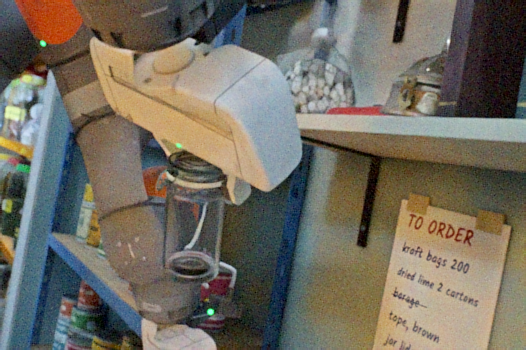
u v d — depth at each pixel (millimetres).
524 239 799
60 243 1910
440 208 930
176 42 403
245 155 408
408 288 953
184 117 442
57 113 2121
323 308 1132
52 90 2126
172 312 880
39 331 2085
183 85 402
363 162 1101
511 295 802
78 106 833
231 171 437
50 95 2143
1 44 873
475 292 846
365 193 1072
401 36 1059
